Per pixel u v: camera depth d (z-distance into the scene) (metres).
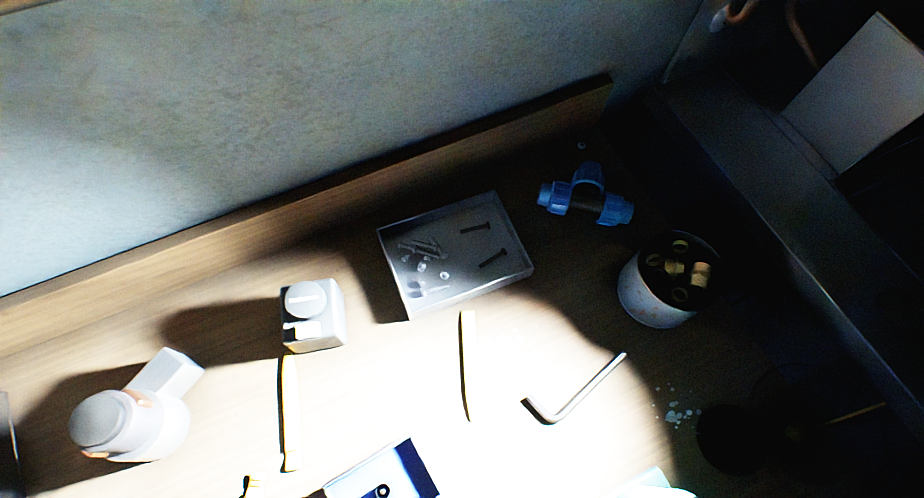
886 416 0.561
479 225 0.573
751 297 0.998
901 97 0.512
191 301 0.534
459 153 0.559
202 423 0.482
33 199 0.374
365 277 0.552
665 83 0.664
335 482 0.451
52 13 0.274
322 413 0.490
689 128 0.632
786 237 0.569
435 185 0.597
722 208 1.404
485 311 0.540
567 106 0.578
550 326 0.535
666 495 0.392
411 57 0.425
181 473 0.463
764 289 1.165
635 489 0.441
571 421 0.494
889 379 0.513
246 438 0.477
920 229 0.764
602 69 0.578
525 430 0.489
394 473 0.465
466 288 0.546
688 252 0.531
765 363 0.526
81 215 0.409
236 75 0.362
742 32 0.637
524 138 0.597
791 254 0.563
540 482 0.470
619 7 0.494
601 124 0.700
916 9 0.503
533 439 0.486
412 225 0.573
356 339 0.522
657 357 0.525
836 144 0.595
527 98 0.559
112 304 0.506
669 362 0.523
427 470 0.457
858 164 0.617
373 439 0.481
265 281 0.546
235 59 0.350
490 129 0.546
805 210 0.586
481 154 0.583
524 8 0.435
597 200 0.565
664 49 0.602
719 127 0.635
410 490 0.460
